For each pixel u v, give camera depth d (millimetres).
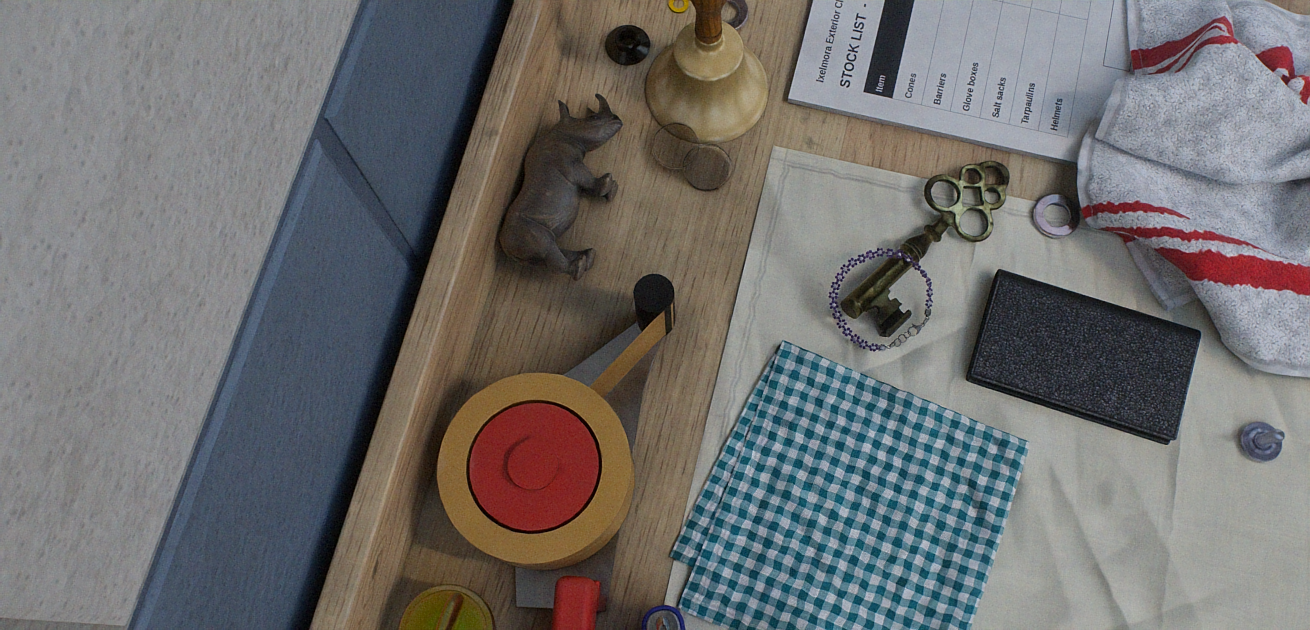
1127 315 671
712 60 677
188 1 360
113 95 332
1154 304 690
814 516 647
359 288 565
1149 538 647
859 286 677
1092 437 665
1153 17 735
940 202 711
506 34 658
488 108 643
